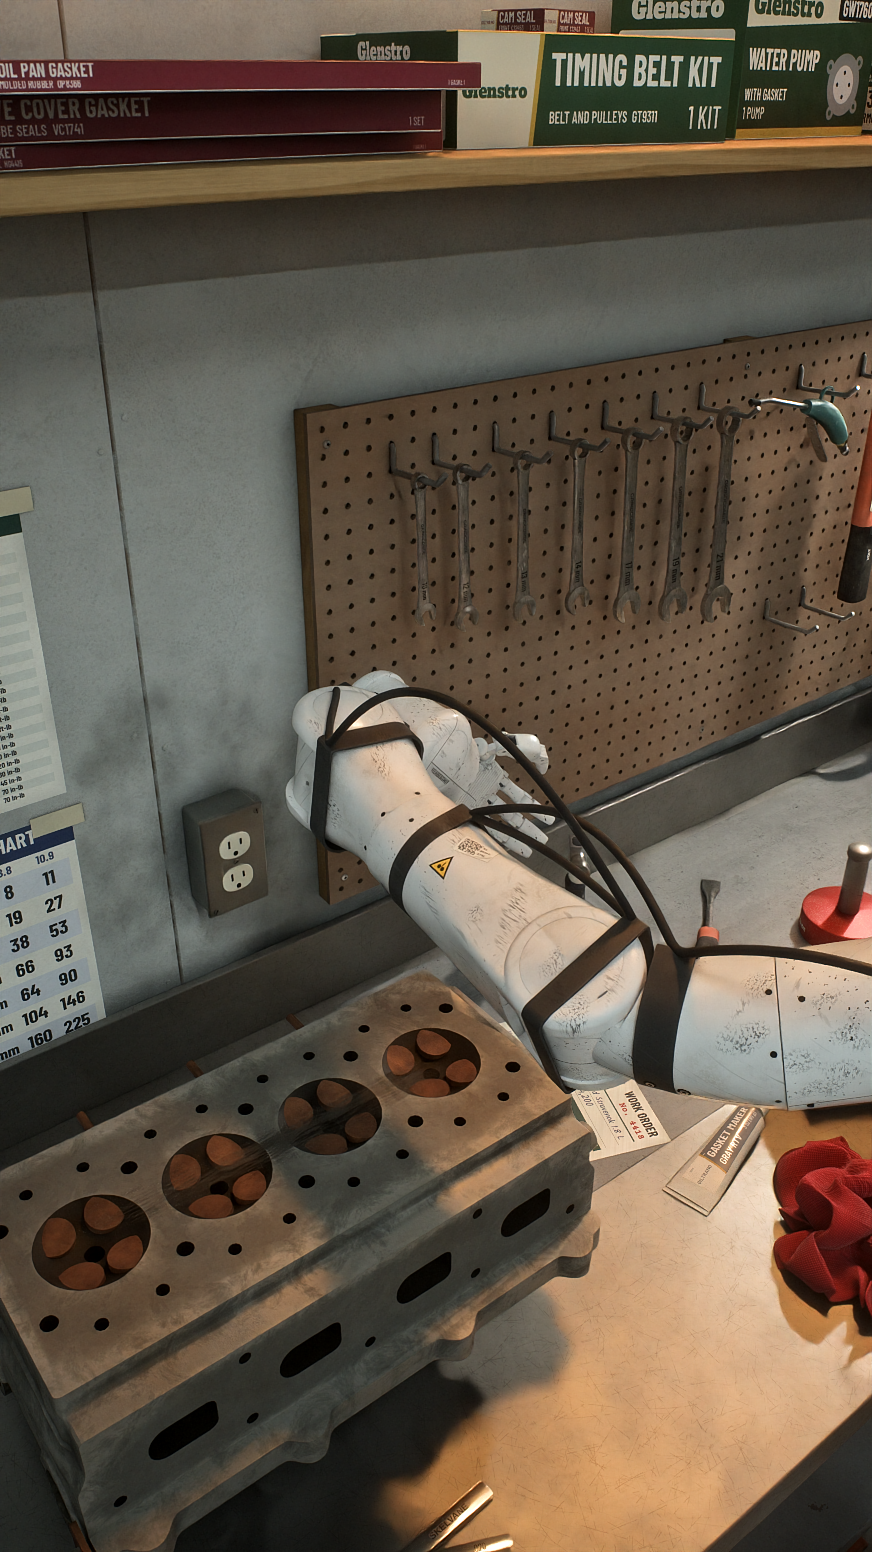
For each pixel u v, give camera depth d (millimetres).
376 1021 1042
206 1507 812
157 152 716
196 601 1119
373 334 1118
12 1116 1200
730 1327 1044
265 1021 1366
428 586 1182
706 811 1745
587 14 943
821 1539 1553
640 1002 714
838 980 684
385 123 778
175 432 1039
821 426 1545
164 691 1137
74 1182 888
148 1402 759
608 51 890
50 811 1115
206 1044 1324
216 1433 817
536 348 1242
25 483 977
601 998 718
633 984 721
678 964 718
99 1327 794
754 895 1593
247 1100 961
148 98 689
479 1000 1411
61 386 963
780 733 1782
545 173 836
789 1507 1589
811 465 1566
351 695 957
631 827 1647
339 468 1127
